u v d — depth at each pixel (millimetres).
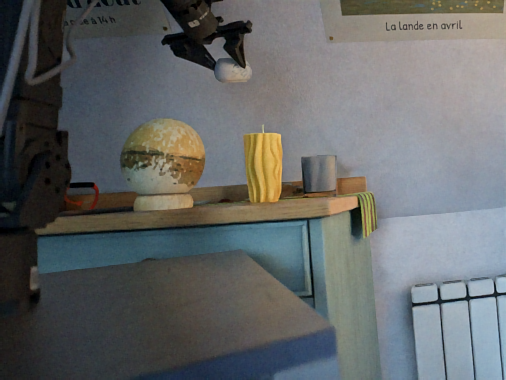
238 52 693
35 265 256
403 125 1013
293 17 799
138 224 514
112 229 507
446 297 1135
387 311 1169
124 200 903
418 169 1110
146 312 237
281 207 553
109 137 868
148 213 519
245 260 434
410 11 841
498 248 1251
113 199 898
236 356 173
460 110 1018
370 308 921
